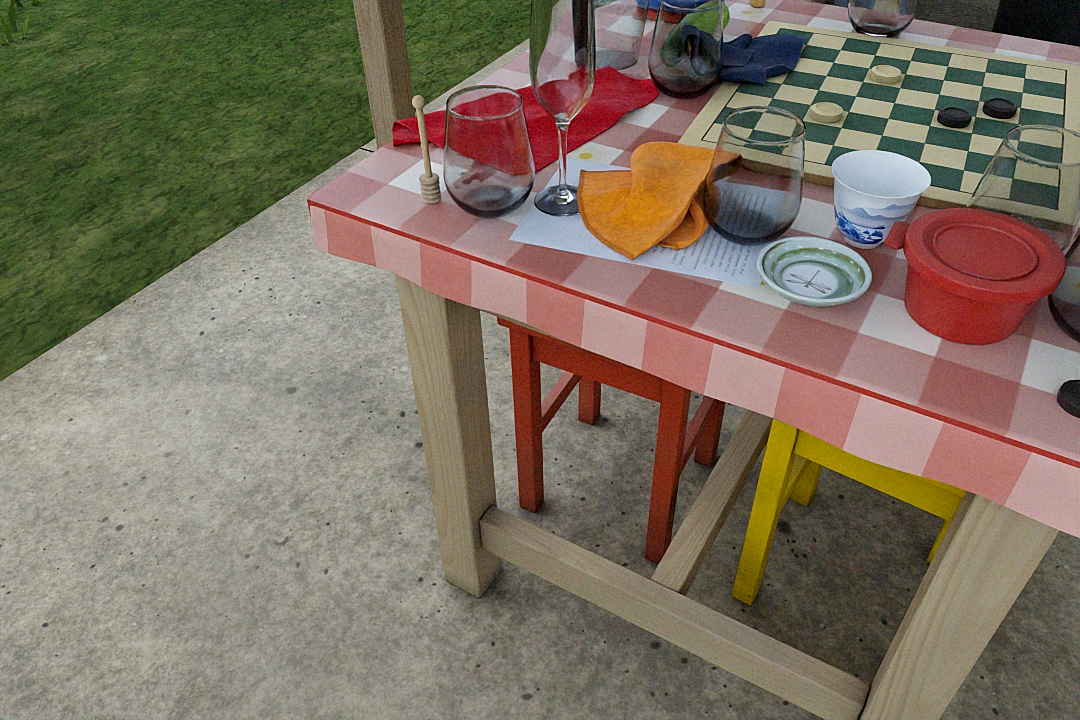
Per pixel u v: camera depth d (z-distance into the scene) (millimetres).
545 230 816
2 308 2010
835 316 712
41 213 2326
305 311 1936
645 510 1497
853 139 919
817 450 1087
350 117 2735
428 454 1179
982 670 1265
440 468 1185
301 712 1233
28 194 2403
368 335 1869
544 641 1311
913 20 1205
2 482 1568
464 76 2888
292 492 1540
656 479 1280
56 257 2166
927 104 979
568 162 914
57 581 1406
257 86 2923
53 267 2133
